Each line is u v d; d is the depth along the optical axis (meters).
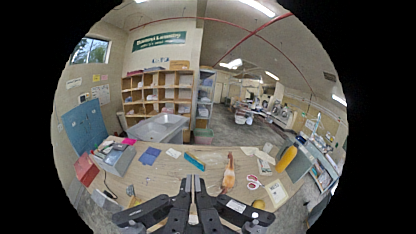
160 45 1.188
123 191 0.228
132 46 1.006
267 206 0.213
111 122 1.380
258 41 1.133
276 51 1.112
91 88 0.549
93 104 0.570
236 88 7.232
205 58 3.934
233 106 3.320
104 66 0.659
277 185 0.308
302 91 2.418
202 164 0.426
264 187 0.321
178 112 1.844
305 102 2.362
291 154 0.317
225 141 2.326
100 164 0.236
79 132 0.321
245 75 3.811
